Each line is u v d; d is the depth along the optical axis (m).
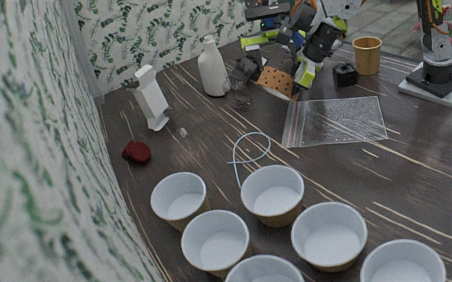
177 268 0.282
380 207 0.435
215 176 0.497
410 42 3.282
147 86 0.597
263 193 0.459
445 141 0.587
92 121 0.492
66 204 0.133
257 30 1.330
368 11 4.537
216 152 0.566
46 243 0.071
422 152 0.562
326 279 0.304
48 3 0.383
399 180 0.493
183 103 0.749
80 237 0.120
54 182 0.133
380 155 0.564
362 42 0.951
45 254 0.063
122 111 0.677
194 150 0.565
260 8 0.699
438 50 0.734
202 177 0.489
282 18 2.926
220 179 0.490
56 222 0.098
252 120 0.688
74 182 0.183
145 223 0.349
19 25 0.181
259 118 0.697
